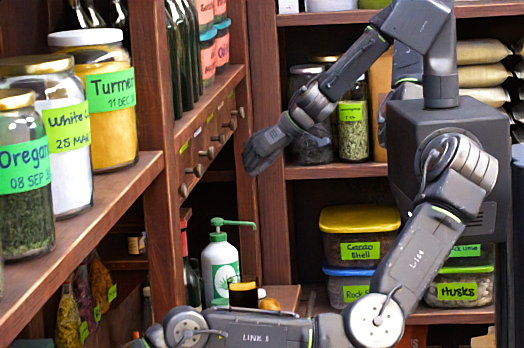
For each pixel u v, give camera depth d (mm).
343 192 3553
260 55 3188
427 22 2211
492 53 3174
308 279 3617
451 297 3298
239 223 3108
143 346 1923
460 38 3428
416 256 2019
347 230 3280
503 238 2253
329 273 3321
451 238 2039
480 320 3278
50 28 2443
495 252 2406
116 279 2795
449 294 3296
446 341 3613
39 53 2361
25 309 1289
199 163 2567
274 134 2726
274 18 3164
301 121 2696
